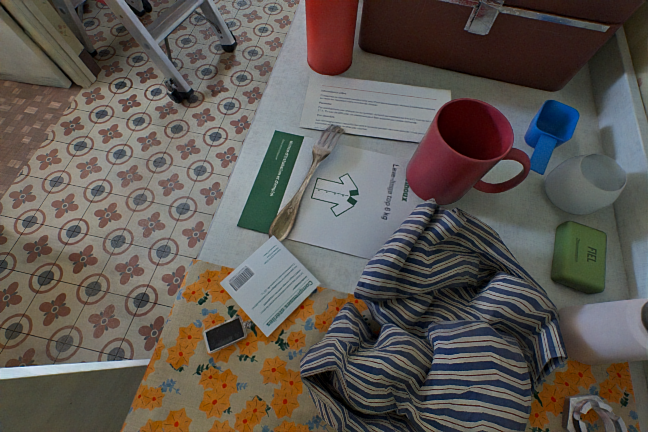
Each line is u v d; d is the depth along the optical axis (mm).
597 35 379
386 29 445
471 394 252
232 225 367
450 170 316
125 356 1100
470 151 376
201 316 323
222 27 1587
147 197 1356
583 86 469
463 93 459
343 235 362
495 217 378
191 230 1297
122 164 1422
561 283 338
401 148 417
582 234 345
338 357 250
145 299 1180
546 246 364
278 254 346
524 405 243
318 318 325
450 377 256
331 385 258
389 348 268
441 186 343
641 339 244
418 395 266
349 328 295
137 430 281
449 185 337
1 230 1283
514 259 313
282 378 302
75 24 1479
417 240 309
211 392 296
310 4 384
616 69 428
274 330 320
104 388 817
